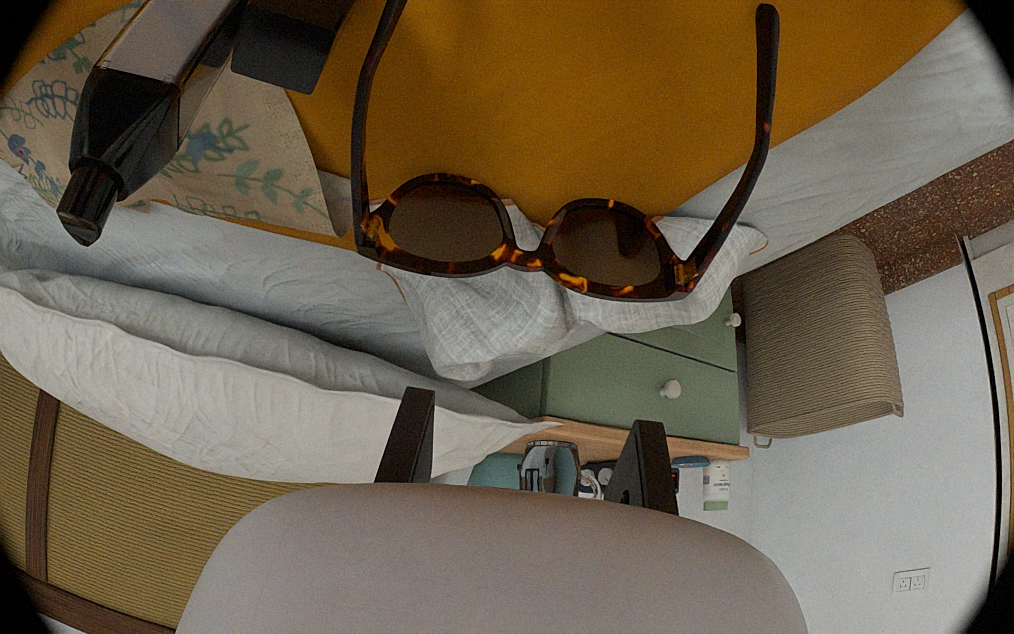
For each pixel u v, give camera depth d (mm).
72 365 296
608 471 841
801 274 1160
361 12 148
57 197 224
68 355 293
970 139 154
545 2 143
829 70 143
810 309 1112
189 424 365
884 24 114
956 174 760
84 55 138
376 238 202
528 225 261
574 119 195
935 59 121
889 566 907
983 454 758
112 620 499
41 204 261
